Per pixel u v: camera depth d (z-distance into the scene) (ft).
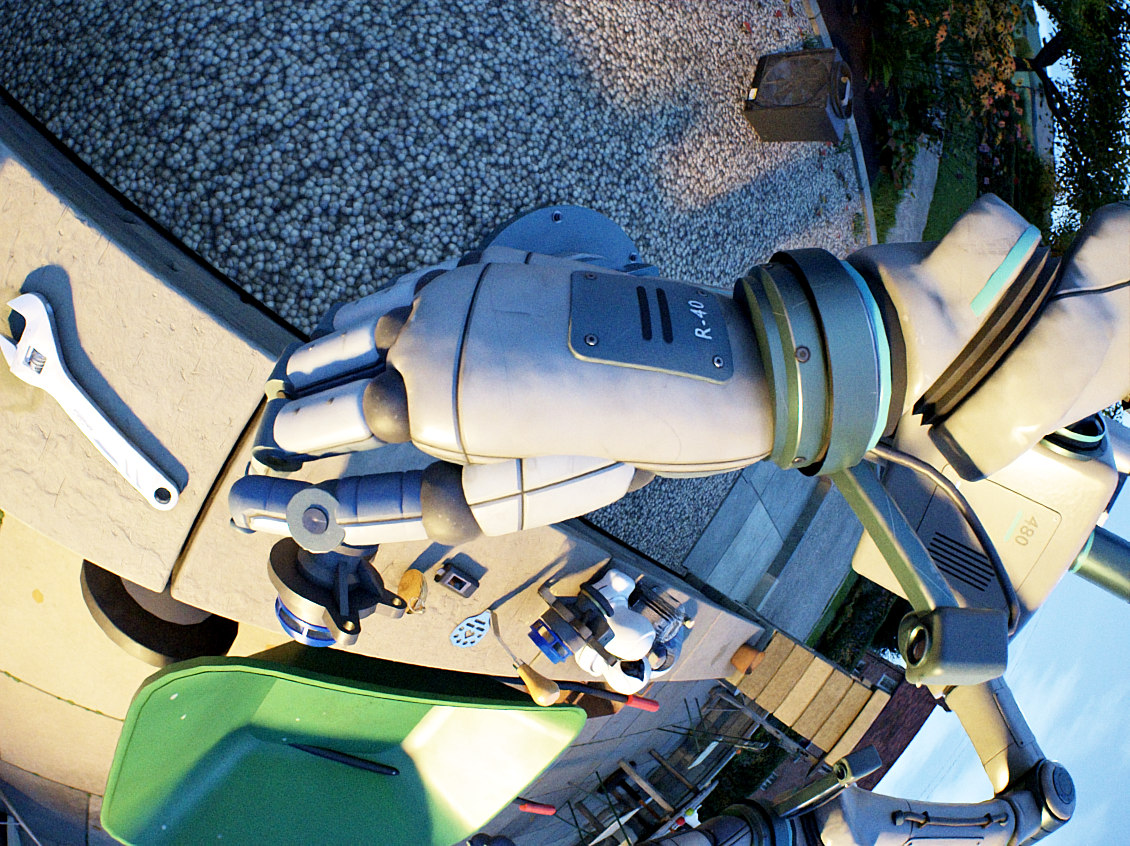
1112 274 0.170
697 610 3.155
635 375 0.314
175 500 0.867
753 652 4.481
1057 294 0.201
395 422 0.307
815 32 4.135
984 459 0.279
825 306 0.285
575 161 2.922
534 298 0.341
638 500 4.776
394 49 1.928
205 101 1.460
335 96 1.872
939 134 5.642
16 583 1.453
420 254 2.539
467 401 0.299
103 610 1.351
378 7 1.747
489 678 2.669
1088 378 0.180
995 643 0.204
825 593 17.918
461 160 2.457
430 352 0.310
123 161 1.306
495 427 0.303
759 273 0.347
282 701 2.040
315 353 0.368
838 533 13.778
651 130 3.207
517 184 2.738
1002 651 0.197
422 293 0.353
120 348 0.711
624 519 4.742
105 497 0.756
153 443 0.821
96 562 0.758
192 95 1.399
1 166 0.340
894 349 0.285
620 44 2.728
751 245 4.549
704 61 3.255
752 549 8.743
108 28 0.876
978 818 0.457
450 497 0.330
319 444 0.329
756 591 10.059
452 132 2.351
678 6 2.856
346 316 0.418
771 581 9.960
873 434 0.310
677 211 3.688
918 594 0.267
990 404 0.258
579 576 2.025
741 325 0.359
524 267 0.376
